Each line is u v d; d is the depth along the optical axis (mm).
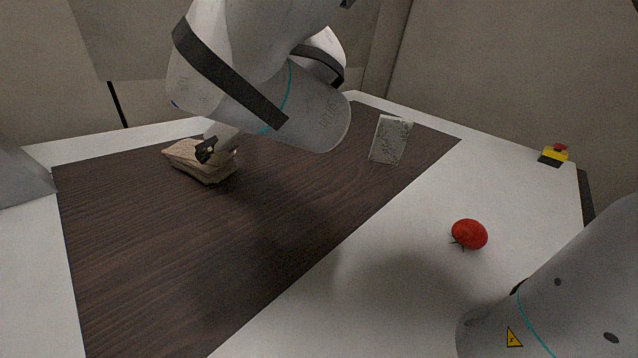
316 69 313
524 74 1334
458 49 1514
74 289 327
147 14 688
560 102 1270
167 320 309
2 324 286
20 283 326
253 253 410
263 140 776
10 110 591
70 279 339
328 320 334
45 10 558
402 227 511
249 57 198
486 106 1508
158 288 342
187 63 184
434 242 485
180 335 297
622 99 1122
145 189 513
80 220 425
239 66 200
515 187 716
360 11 1306
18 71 572
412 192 628
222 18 187
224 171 578
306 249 431
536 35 1252
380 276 403
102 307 313
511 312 268
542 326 229
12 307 302
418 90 1774
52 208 441
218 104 212
